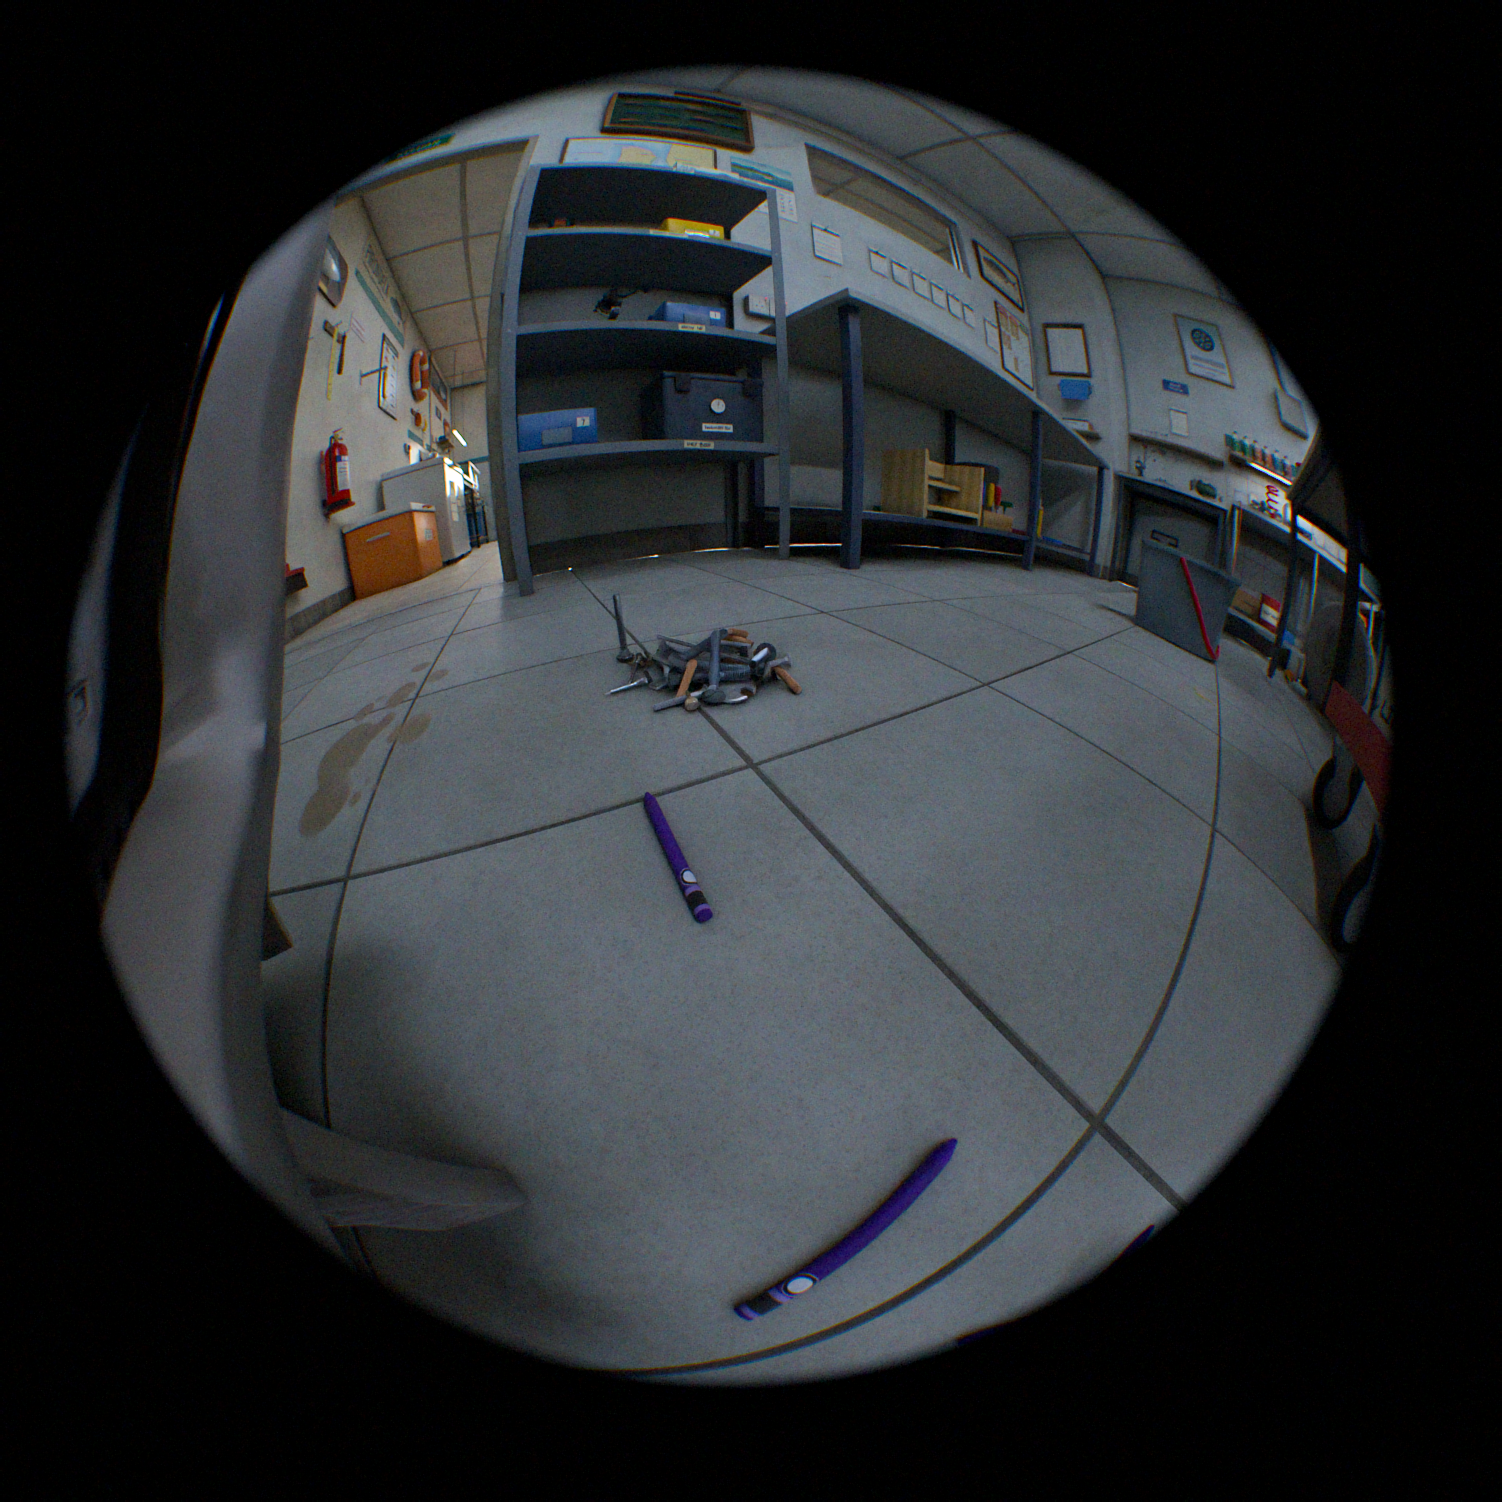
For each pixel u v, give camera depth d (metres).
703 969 0.158
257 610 0.054
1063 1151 0.054
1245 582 1.021
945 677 0.414
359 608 1.312
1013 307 1.247
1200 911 0.118
